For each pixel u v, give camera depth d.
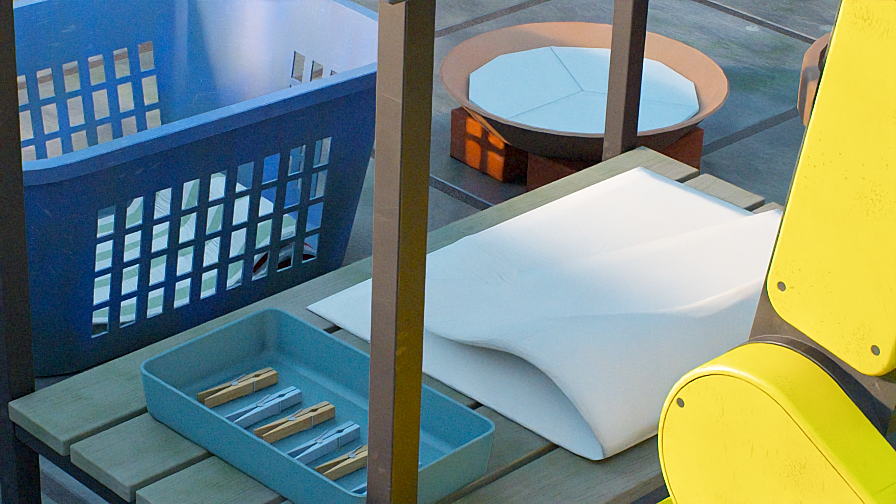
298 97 2.258
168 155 2.201
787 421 1.196
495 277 1.961
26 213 2.129
